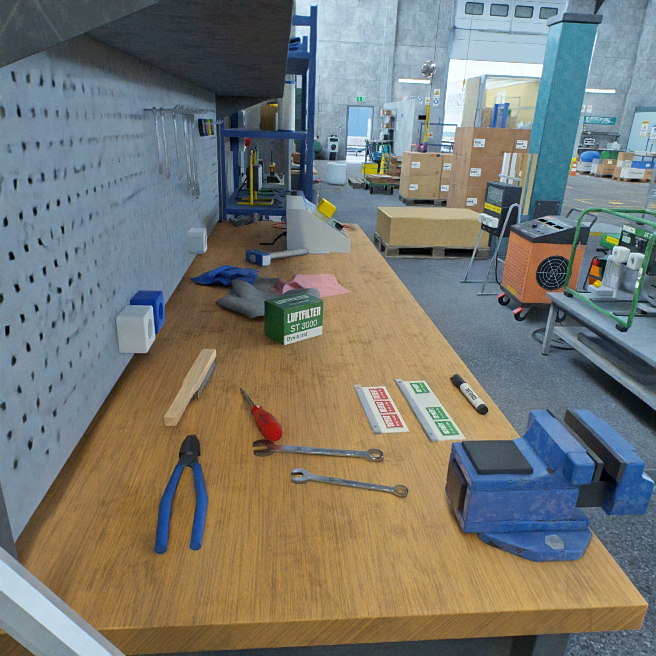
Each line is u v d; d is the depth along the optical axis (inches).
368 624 22.13
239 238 91.79
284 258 79.59
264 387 40.64
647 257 101.02
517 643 27.67
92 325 33.76
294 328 48.62
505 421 37.35
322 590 23.15
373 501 28.79
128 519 26.73
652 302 109.31
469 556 25.35
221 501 28.28
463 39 813.44
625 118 874.47
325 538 26.07
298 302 49.08
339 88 826.58
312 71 103.81
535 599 23.17
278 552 25.09
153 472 30.35
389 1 783.13
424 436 35.09
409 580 23.86
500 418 37.71
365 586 23.45
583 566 25.06
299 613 22.02
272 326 49.13
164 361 44.23
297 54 102.72
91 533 25.74
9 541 22.40
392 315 57.44
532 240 150.66
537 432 26.87
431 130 861.36
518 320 160.59
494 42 818.55
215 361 44.65
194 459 31.13
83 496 28.20
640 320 115.43
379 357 46.82
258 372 43.02
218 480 29.92
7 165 23.07
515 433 35.91
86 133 32.46
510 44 821.51
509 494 25.14
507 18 807.80
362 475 30.89
